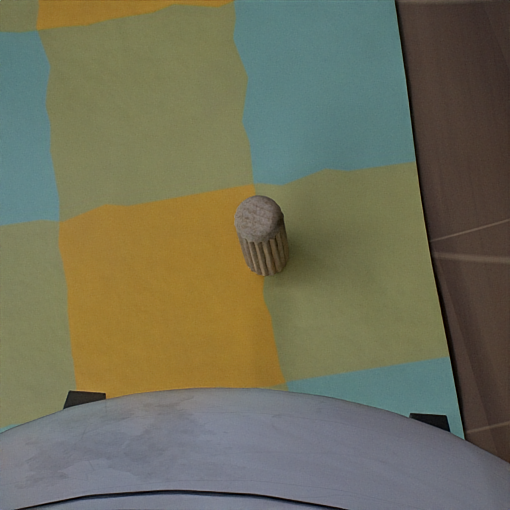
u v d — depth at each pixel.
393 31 0.278
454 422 0.261
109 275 0.271
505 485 0.129
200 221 0.272
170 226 0.273
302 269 0.269
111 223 0.274
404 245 0.269
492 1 0.279
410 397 0.262
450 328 0.266
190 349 0.266
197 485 0.116
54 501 0.117
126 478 0.118
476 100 0.275
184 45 0.280
